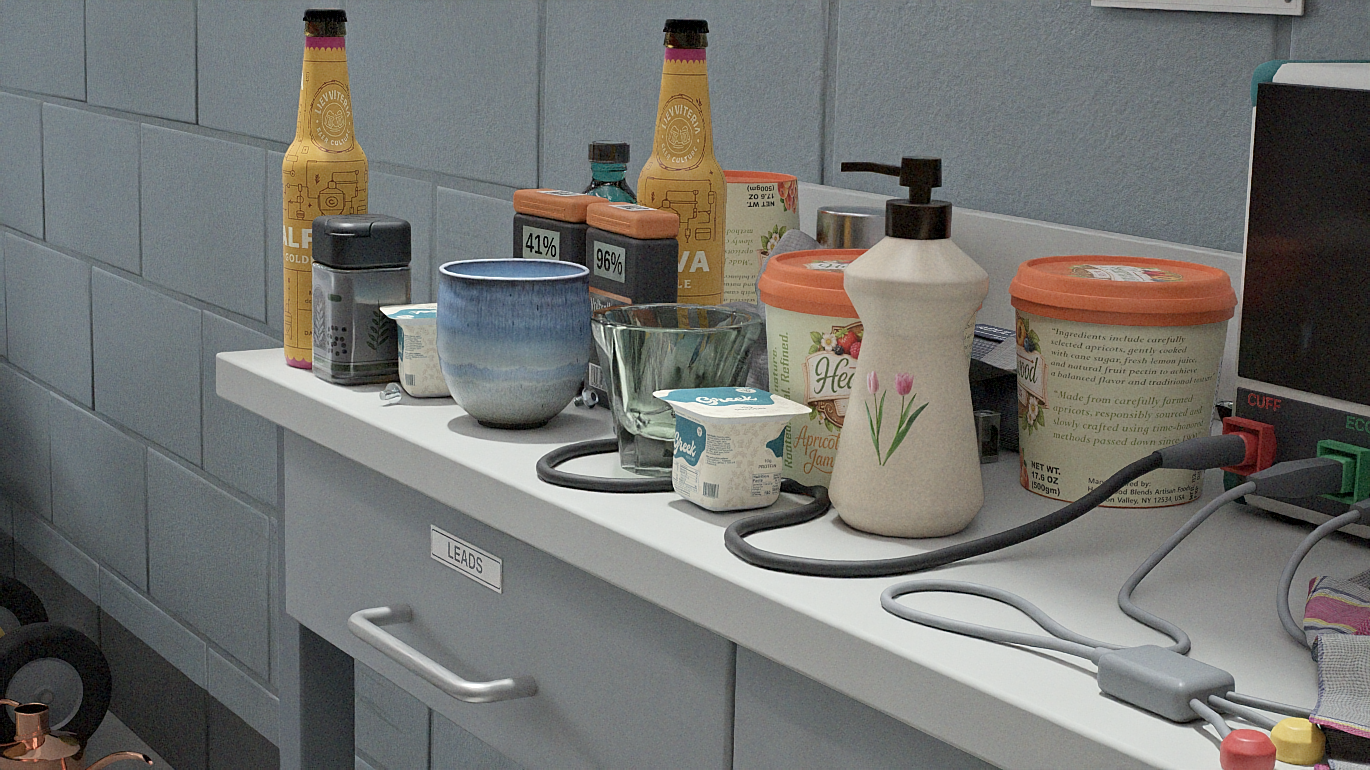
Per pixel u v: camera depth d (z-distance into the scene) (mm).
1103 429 1106
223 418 2840
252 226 2707
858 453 1046
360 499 1344
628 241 1287
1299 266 1057
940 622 901
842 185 1690
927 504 1035
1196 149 1378
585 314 1259
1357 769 730
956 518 1043
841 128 1685
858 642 899
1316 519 1066
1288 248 1062
